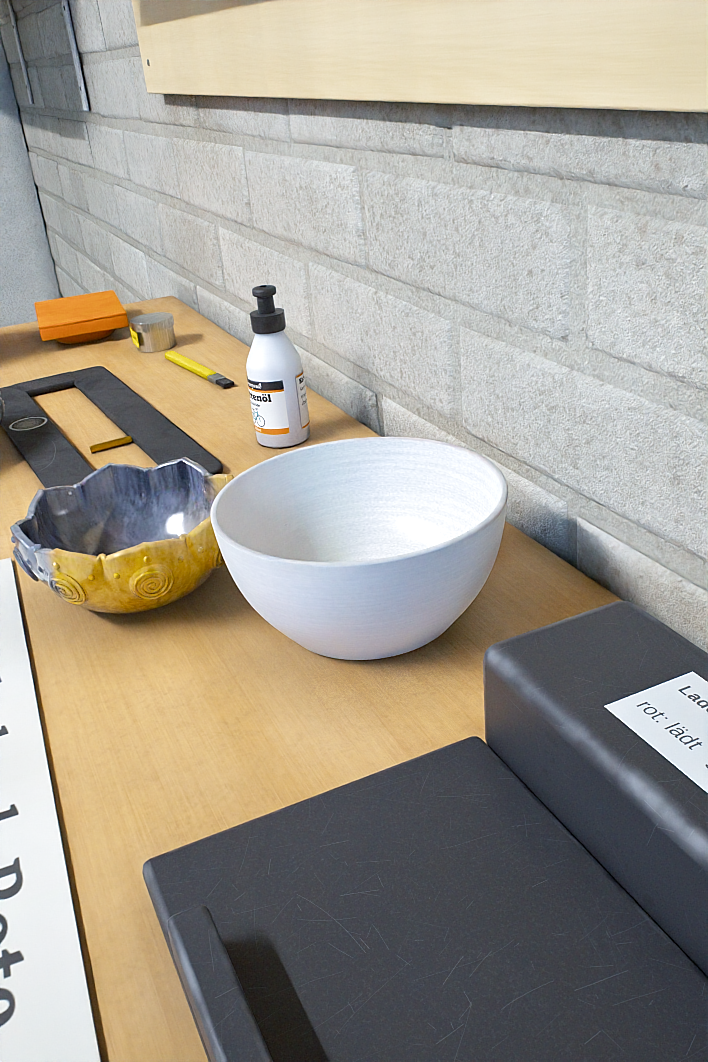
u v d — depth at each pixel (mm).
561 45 425
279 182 826
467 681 464
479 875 339
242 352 994
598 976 299
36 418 845
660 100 380
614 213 454
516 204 522
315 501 562
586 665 369
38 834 393
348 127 678
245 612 538
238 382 907
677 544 475
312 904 333
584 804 342
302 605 447
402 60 551
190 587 536
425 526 554
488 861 344
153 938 346
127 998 325
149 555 499
